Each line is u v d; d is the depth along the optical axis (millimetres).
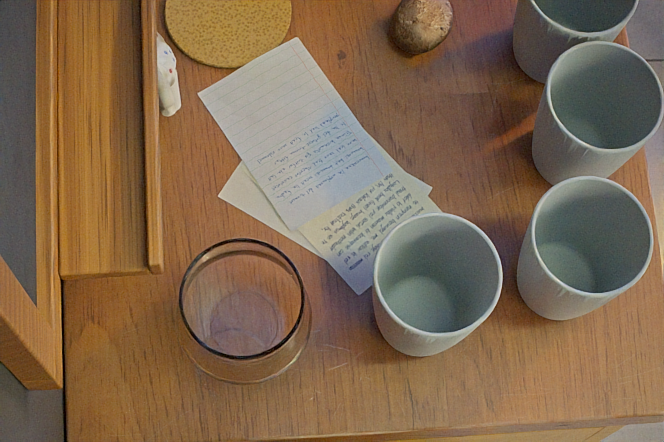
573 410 900
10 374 712
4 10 672
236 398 901
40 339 685
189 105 949
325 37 962
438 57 960
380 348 909
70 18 800
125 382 903
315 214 929
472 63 959
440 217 818
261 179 934
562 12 955
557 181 918
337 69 956
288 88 952
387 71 956
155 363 906
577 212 874
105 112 785
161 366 905
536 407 901
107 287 918
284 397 901
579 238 908
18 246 690
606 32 846
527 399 902
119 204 772
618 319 915
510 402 901
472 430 910
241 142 942
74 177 776
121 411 898
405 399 901
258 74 953
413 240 852
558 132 838
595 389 904
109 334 910
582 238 906
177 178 936
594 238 895
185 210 931
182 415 898
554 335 912
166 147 942
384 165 938
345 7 968
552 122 838
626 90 880
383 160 939
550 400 902
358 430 896
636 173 940
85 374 904
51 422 847
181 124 946
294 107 948
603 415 900
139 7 802
